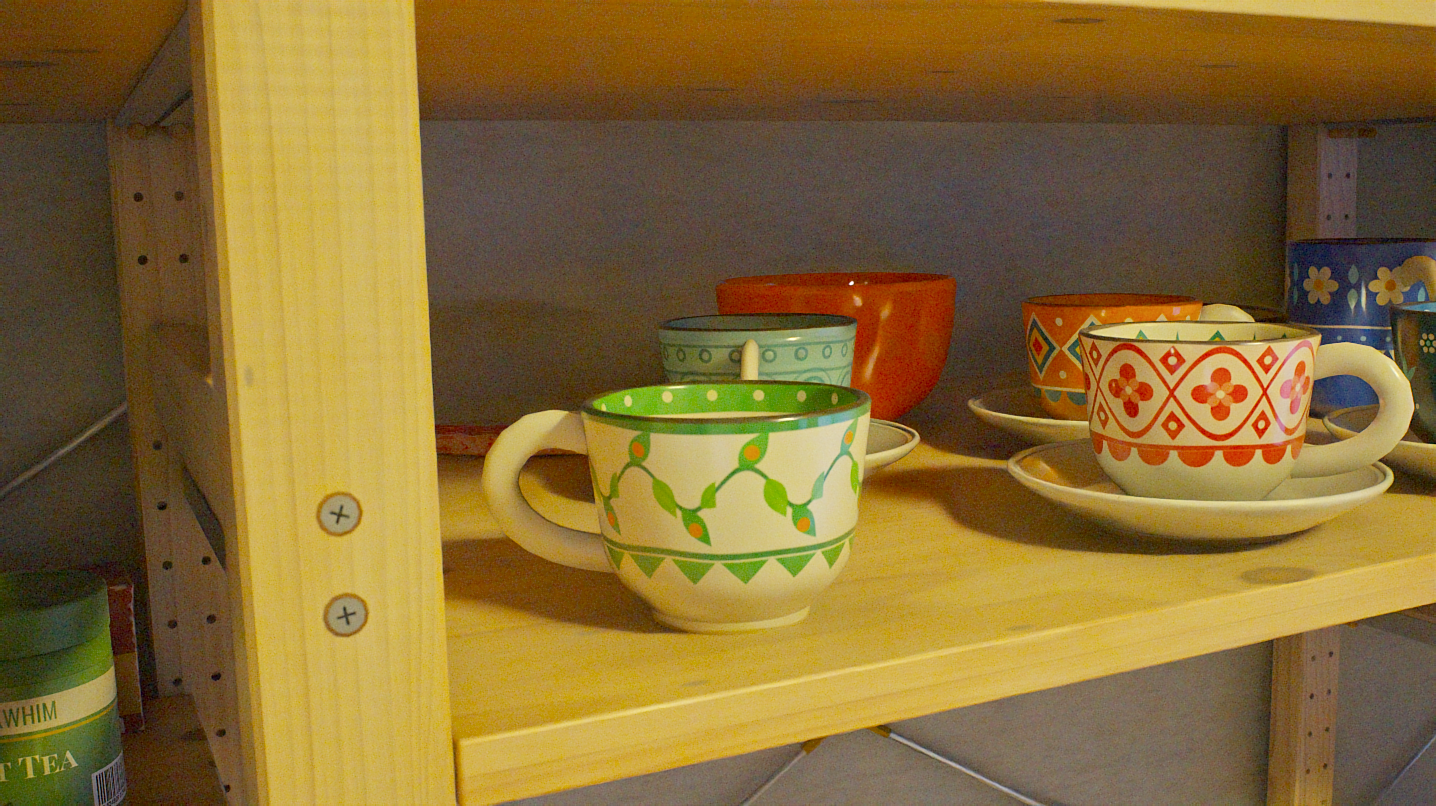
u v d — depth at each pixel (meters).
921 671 0.383
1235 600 0.432
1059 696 1.075
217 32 0.286
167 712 0.718
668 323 0.615
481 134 0.833
